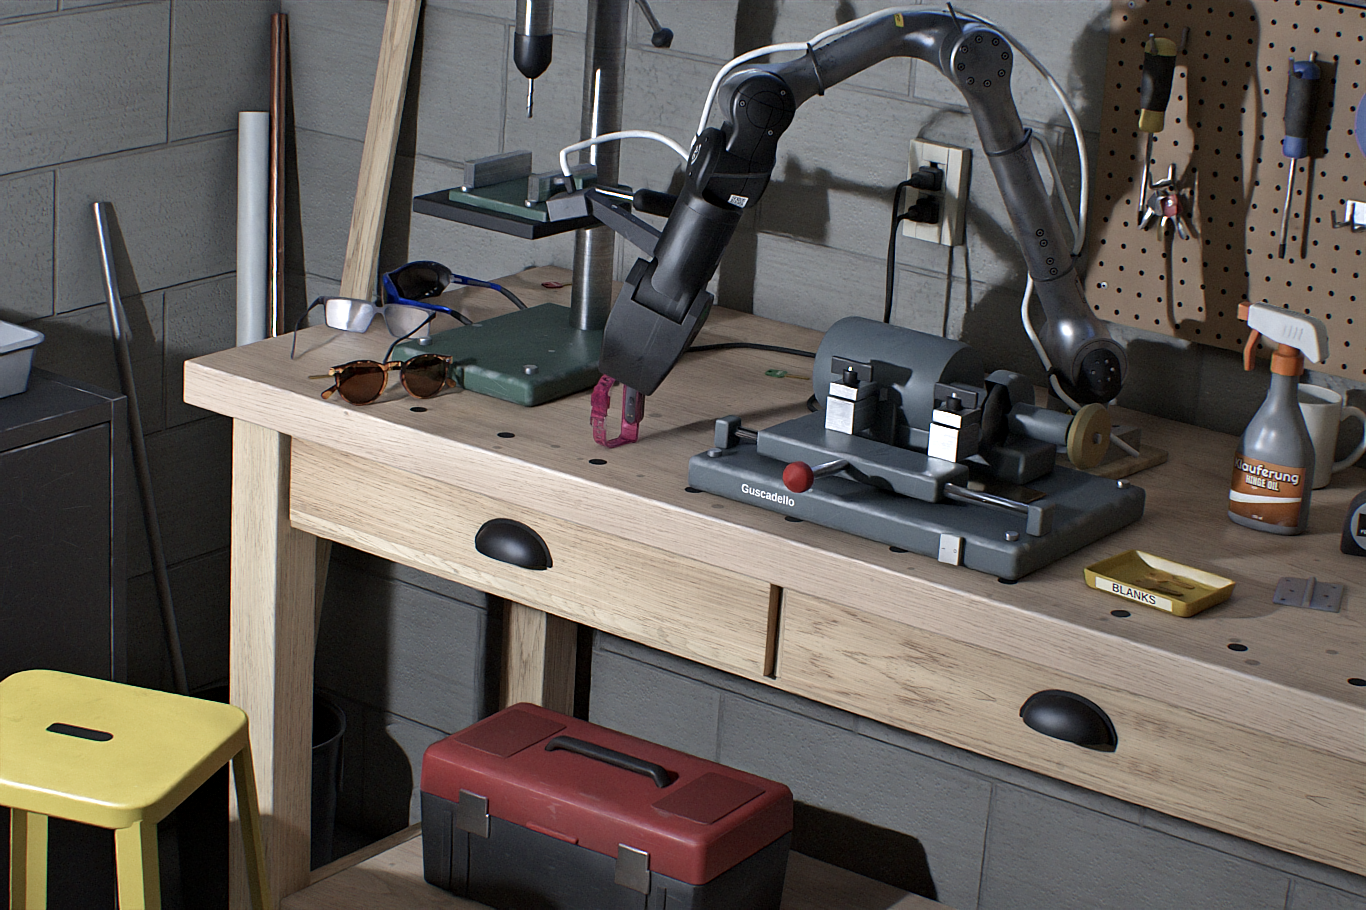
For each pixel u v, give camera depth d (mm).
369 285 3839
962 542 2780
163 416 3984
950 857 3611
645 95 3643
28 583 3213
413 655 4080
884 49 2936
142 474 3845
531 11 3172
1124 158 3241
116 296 3797
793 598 2916
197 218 3949
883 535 2832
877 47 2933
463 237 3866
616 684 3871
